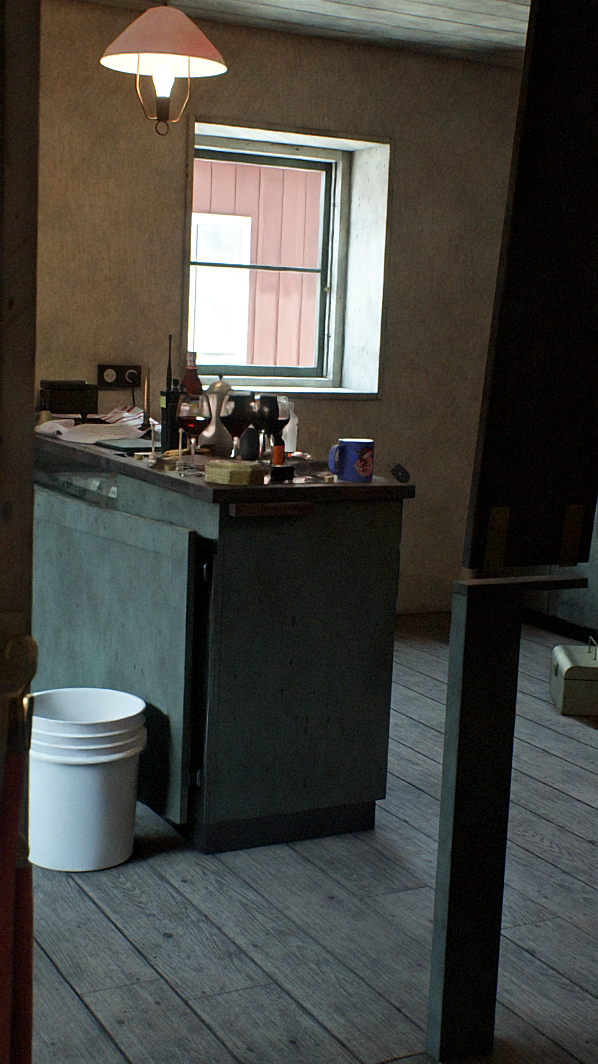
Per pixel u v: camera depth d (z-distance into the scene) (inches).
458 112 242.47
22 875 44.85
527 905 126.80
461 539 256.31
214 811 134.99
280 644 135.62
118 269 218.04
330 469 139.02
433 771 163.92
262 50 223.79
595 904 127.73
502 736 97.22
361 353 246.88
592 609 230.04
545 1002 108.66
